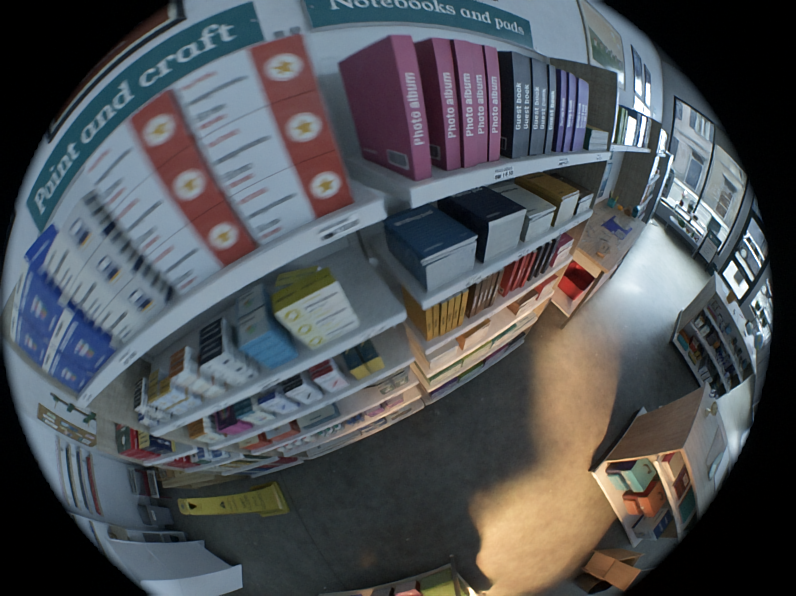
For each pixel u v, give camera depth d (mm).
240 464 1047
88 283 148
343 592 633
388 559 925
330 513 1220
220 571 535
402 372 979
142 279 218
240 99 146
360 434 1456
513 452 1310
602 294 1907
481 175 353
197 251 248
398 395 1233
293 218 293
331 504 1270
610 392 1324
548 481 1083
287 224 295
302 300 409
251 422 711
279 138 205
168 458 579
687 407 447
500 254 608
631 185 1309
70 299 136
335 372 657
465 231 516
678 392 952
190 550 603
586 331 1726
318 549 1002
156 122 105
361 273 656
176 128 127
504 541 864
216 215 232
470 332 978
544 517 898
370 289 613
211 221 234
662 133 597
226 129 165
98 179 91
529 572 574
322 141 232
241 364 448
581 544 573
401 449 1497
